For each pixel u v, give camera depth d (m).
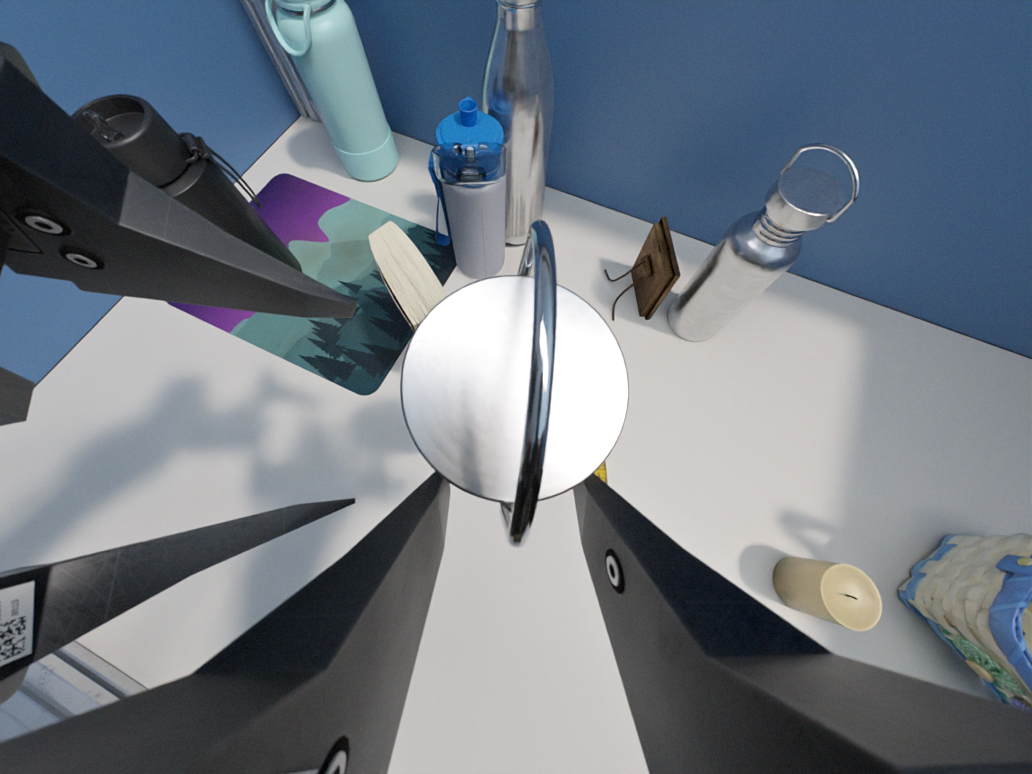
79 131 0.081
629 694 0.069
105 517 0.414
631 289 0.526
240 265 0.102
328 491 0.426
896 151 0.370
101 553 0.072
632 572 0.064
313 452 0.441
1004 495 0.434
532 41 0.320
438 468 0.082
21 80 0.074
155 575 0.076
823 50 0.331
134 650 0.371
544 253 0.060
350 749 0.050
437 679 0.366
